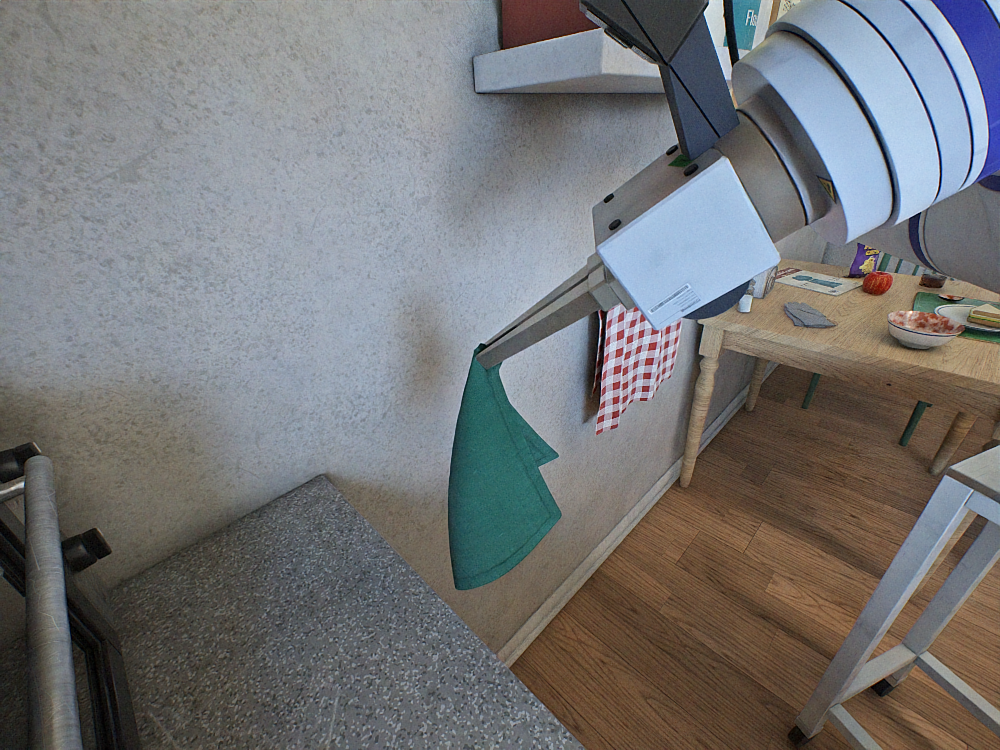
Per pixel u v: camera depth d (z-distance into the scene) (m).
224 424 0.495
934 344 1.094
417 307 0.632
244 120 0.418
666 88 0.193
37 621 0.172
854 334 1.224
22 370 0.366
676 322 1.094
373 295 0.575
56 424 0.392
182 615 0.432
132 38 0.350
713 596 1.361
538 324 0.252
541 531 0.344
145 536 0.474
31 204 0.340
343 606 0.431
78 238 0.364
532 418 0.939
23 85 0.319
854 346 1.164
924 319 1.176
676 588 1.391
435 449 0.755
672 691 1.143
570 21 0.496
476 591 1.006
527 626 1.256
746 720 1.079
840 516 1.598
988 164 0.155
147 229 0.394
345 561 0.477
